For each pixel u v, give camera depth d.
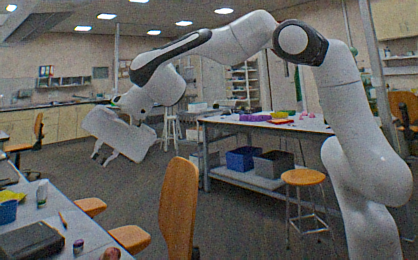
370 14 2.579
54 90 7.136
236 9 6.306
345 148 0.637
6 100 6.459
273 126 2.710
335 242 1.988
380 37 4.602
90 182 3.926
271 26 0.755
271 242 2.249
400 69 4.570
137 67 0.756
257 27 0.749
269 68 6.751
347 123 0.649
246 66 6.558
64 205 1.179
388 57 4.574
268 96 6.559
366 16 2.574
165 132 5.344
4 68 6.566
